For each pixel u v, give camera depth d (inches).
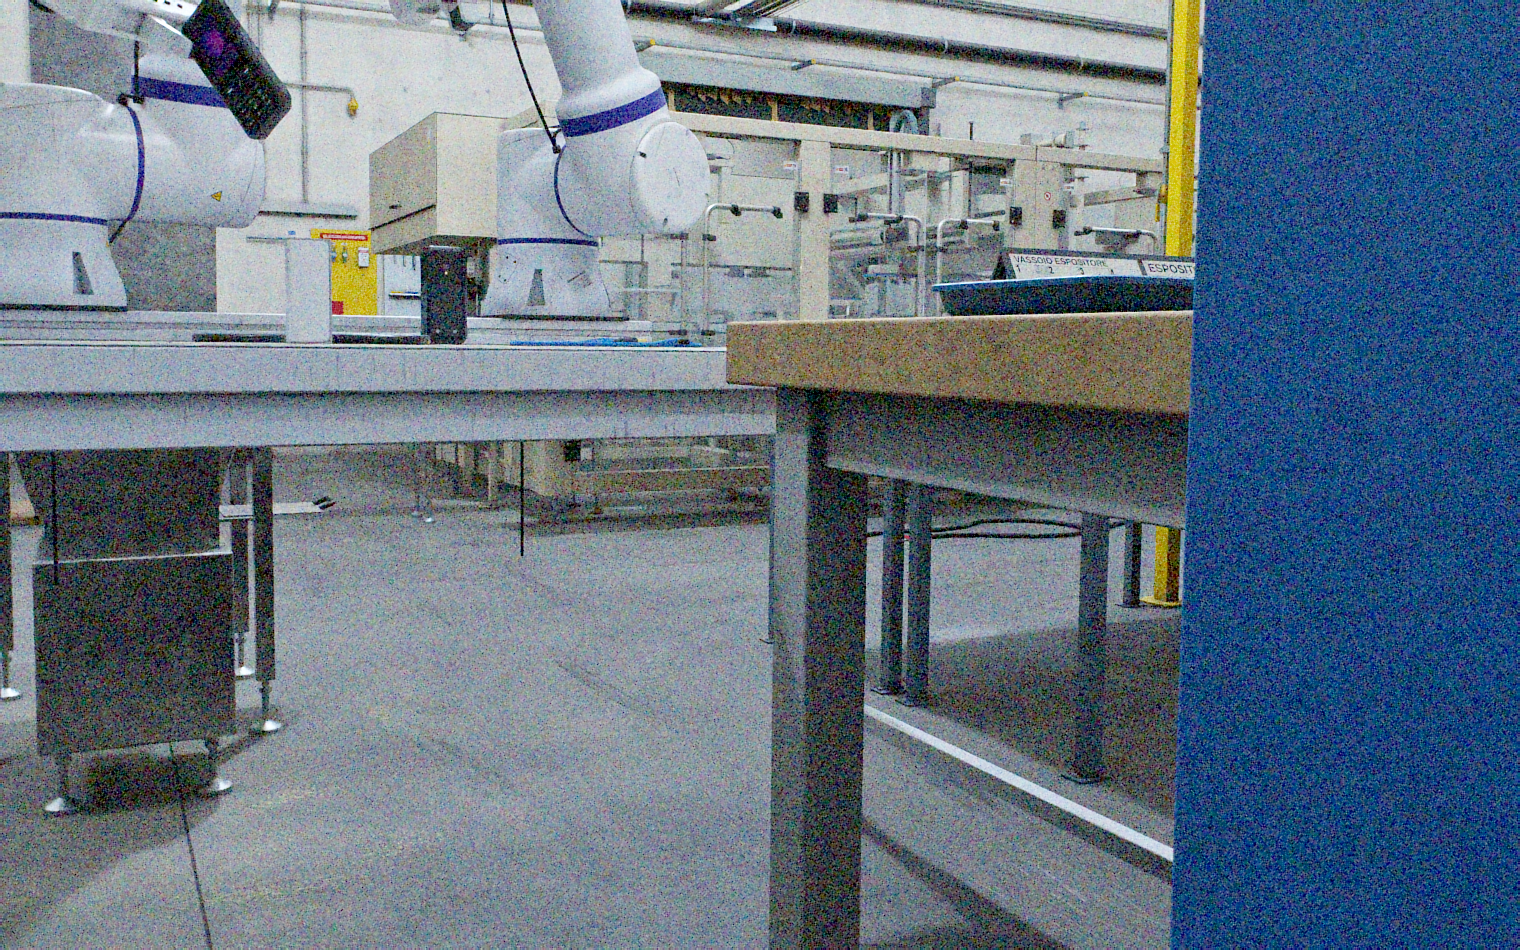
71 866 86.98
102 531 97.39
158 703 97.80
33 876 85.29
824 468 32.23
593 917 80.21
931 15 486.78
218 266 385.73
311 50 392.75
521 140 78.93
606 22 71.69
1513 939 7.48
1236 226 9.16
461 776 105.97
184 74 70.50
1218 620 9.39
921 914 81.20
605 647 151.63
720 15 442.79
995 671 142.53
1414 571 7.99
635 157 72.90
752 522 260.34
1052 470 24.48
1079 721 107.09
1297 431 8.74
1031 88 498.35
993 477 26.09
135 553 97.91
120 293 70.47
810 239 275.12
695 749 113.78
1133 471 22.58
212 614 99.02
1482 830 7.63
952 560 216.65
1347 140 8.34
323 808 98.34
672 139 74.62
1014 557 220.51
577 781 105.10
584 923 79.37
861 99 462.59
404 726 119.55
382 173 315.09
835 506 32.44
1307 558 8.69
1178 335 19.55
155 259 96.21
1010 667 144.39
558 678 137.34
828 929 33.23
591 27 71.39
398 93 404.73
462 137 269.28
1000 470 25.88
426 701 127.95
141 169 70.09
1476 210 7.58
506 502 288.24
